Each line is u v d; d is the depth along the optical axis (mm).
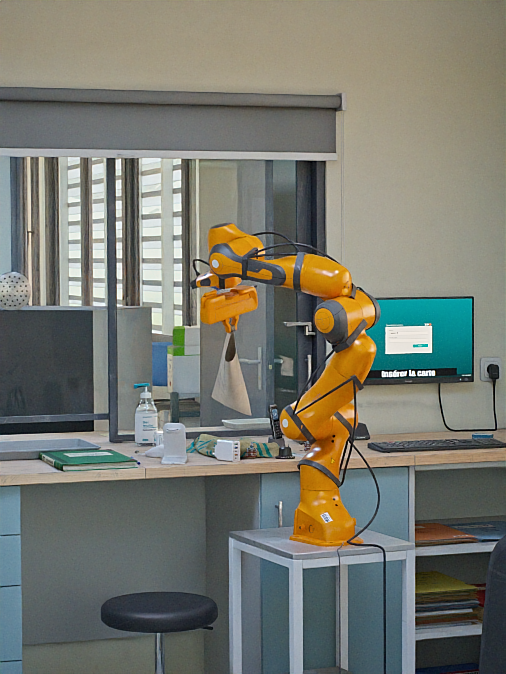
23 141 5378
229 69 5608
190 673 5649
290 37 5673
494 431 5891
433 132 5855
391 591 5228
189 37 5559
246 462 5050
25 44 5386
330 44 5720
